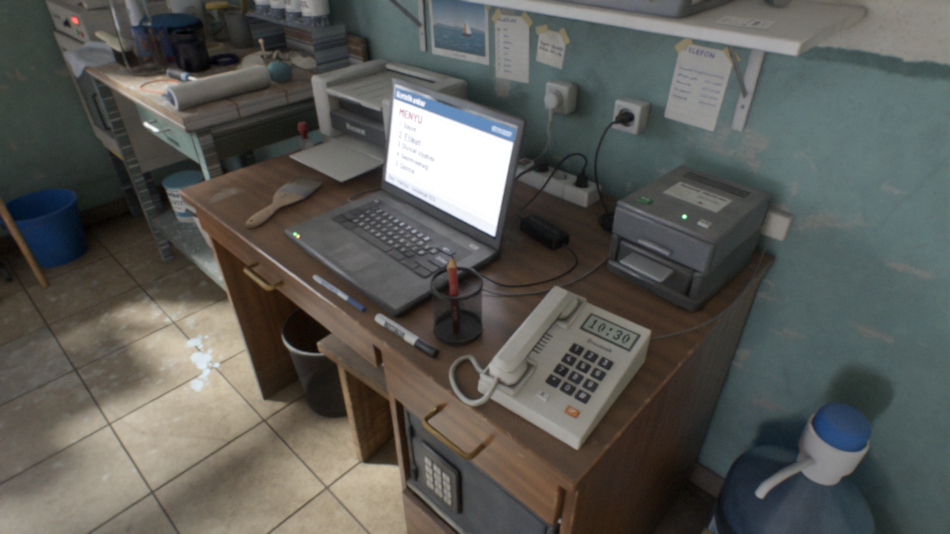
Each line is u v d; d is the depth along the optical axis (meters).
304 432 1.653
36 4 2.210
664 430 0.994
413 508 1.157
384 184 1.260
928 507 1.087
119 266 2.372
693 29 0.731
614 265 1.014
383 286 0.969
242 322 1.576
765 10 0.808
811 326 1.099
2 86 2.231
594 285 1.005
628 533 1.136
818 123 0.941
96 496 1.482
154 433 1.651
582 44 1.189
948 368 0.960
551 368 0.781
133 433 1.652
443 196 1.130
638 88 1.143
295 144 2.304
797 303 1.100
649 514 1.238
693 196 0.963
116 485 1.509
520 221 1.148
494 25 1.331
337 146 1.460
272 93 1.515
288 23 1.649
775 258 1.093
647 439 0.920
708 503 1.460
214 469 1.549
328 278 1.027
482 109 1.013
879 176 0.912
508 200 1.013
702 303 0.935
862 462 1.145
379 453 1.591
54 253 2.337
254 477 1.528
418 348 0.861
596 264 1.059
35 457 1.583
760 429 1.288
